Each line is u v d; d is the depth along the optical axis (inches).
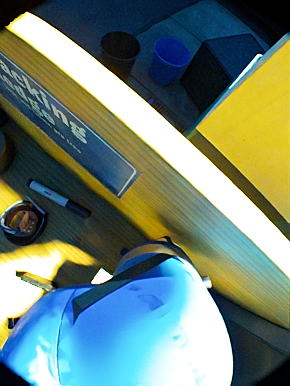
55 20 55.15
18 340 3.05
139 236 15.96
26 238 13.43
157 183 4.89
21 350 2.86
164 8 67.47
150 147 3.71
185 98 62.06
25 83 5.35
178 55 56.68
